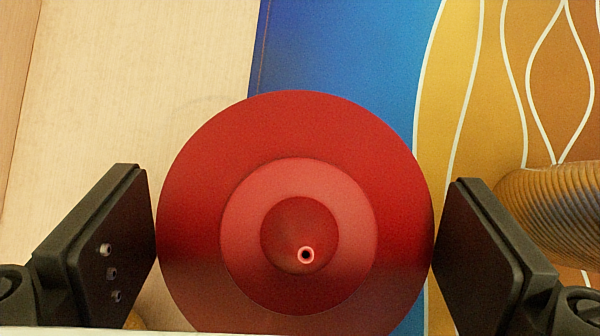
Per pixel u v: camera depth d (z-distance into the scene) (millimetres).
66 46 305
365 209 89
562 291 71
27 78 302
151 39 308
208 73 307
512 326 77
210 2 312
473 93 309
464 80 310
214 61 308
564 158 307
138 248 103
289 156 98
